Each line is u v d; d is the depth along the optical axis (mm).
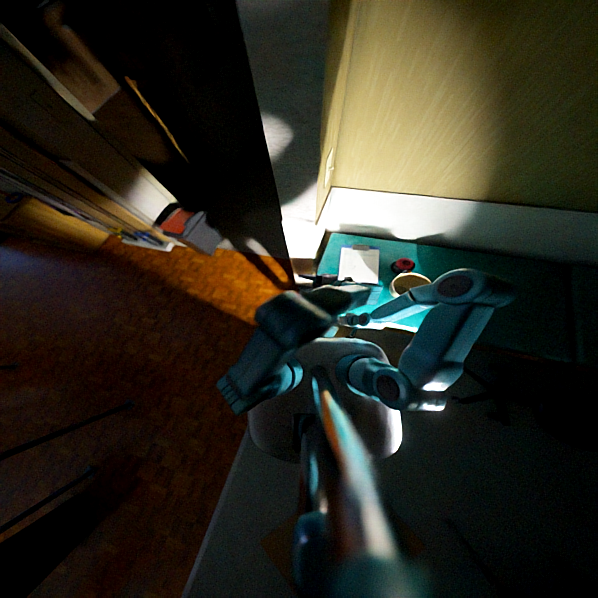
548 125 460
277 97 345
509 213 725
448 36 366
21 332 1817
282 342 221
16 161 1069
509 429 1258
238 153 2245
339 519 110
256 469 1299
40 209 1612
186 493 1286
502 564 1058
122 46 2636
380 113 509
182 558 1177
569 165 532
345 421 226
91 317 1808
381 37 384
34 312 1881
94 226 2036
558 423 852
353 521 105
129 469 1361
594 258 862
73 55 2692
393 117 512
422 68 414
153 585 1146
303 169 487
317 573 217
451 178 644
